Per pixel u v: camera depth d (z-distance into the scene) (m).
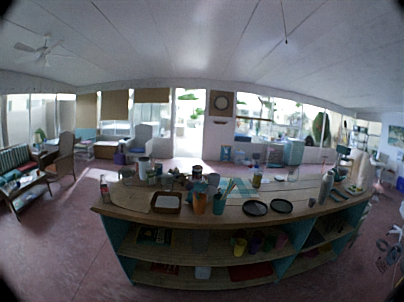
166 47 2.286
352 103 3.540
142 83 4.126
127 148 3.676
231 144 4.639
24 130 2.575
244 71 3.317
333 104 4.422
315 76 2.633
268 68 2.890
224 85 4.241
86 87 4.002
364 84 1.920
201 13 1.364
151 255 0.821
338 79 2.323
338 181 1.095
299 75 2.862
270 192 1.007
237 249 0.852
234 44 2.107
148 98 4.134
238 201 0.896
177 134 8.668
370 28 0.551
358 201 0.748
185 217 0.721
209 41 2.081
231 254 0.891
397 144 2.196
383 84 1.408
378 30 0.469
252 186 1.077
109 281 0.822
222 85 4.240
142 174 1.064
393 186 2.170
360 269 0.652
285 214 0.742
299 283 0.873
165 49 2.363
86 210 1.721
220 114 4.417
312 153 4.845
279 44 1.831
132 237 0.949
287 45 1.793
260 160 4.674
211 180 1.003
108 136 4.436
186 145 6.552
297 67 2.483
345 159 0.792
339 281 0.678
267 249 0.867
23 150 1.681
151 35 1.835
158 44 2.152
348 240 0.959
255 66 2.914
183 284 0.920
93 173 2.975
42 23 0.602
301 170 4.125
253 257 0.850
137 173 1.172
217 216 0.746
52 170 1.850
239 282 0.950
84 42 1.553
